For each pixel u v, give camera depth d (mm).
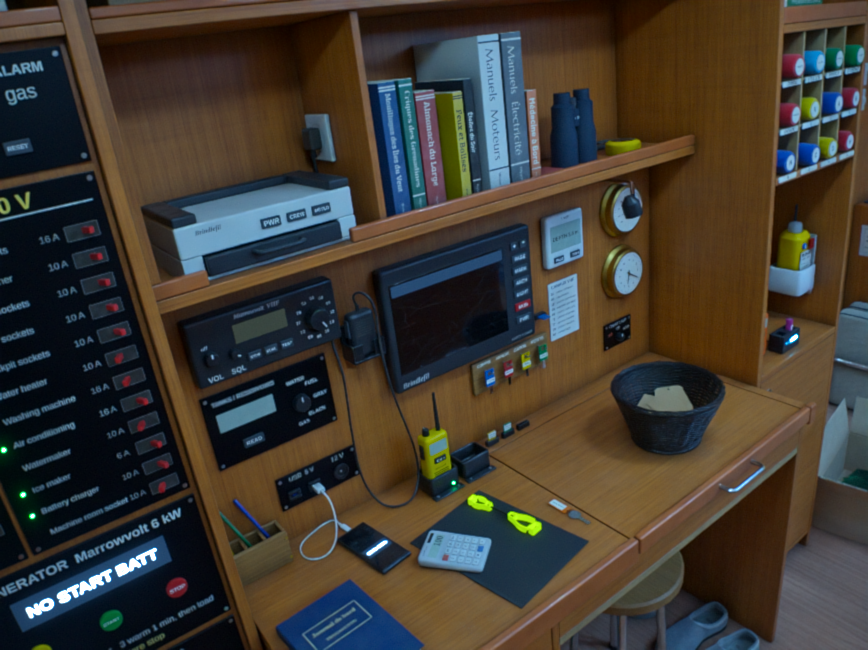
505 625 1094
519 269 1503
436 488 1430
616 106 1763
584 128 1518
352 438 1356
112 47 1042
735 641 1893
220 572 1087
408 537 1325
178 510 1010
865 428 2448
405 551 1275
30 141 779
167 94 1109
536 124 1327
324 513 1393
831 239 1835
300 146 1273
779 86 1416
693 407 1553
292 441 1304
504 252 1468
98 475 925
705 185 1629
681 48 1561
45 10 742
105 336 886
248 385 1212
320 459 1350
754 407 1604
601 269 1728
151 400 945
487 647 1042
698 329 1784
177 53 1102
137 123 1093
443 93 1211
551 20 1560
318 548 1325
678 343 1854
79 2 801
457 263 1396
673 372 1590
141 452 954
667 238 1772
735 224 1597
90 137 821
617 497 1361
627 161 1480
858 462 2503
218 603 1093
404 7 1133
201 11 888
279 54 1204
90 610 964
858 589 2020
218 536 1047
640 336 1904
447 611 1136
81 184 824
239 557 1225
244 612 1111
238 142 1201
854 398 2886
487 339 1502
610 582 1199
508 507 1370
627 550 1206
